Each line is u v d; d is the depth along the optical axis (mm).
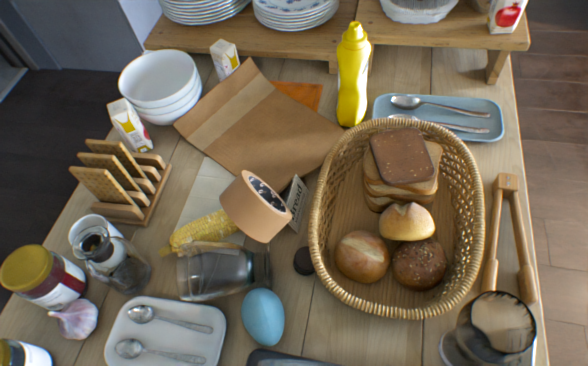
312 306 564
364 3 775
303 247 589
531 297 514
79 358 556
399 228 535
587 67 1833
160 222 668
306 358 500
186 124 750
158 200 692
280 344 540
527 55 1916
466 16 721
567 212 1443
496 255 579
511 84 764
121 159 633
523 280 535
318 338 540
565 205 1459
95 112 1994
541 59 1891
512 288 551
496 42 678
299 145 724
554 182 1517
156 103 699
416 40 706
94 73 2170
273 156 716
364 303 493
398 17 717
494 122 708
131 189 658
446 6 688
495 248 559
